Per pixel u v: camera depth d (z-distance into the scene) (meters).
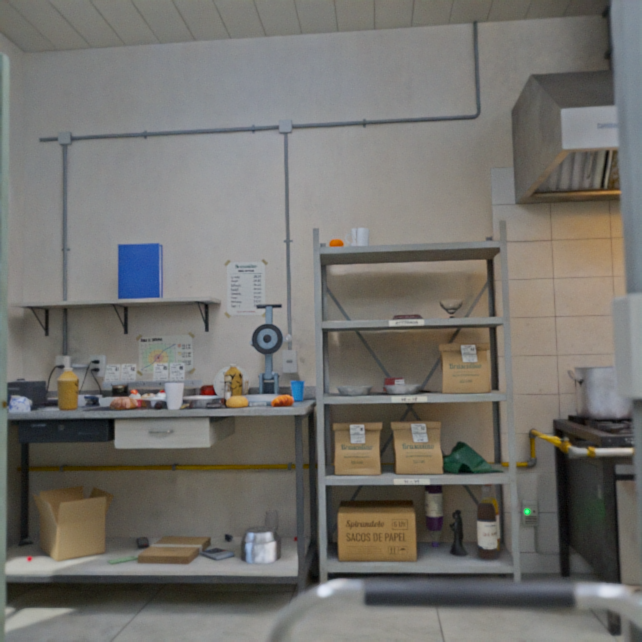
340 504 3.282
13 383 3.341
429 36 3.613
